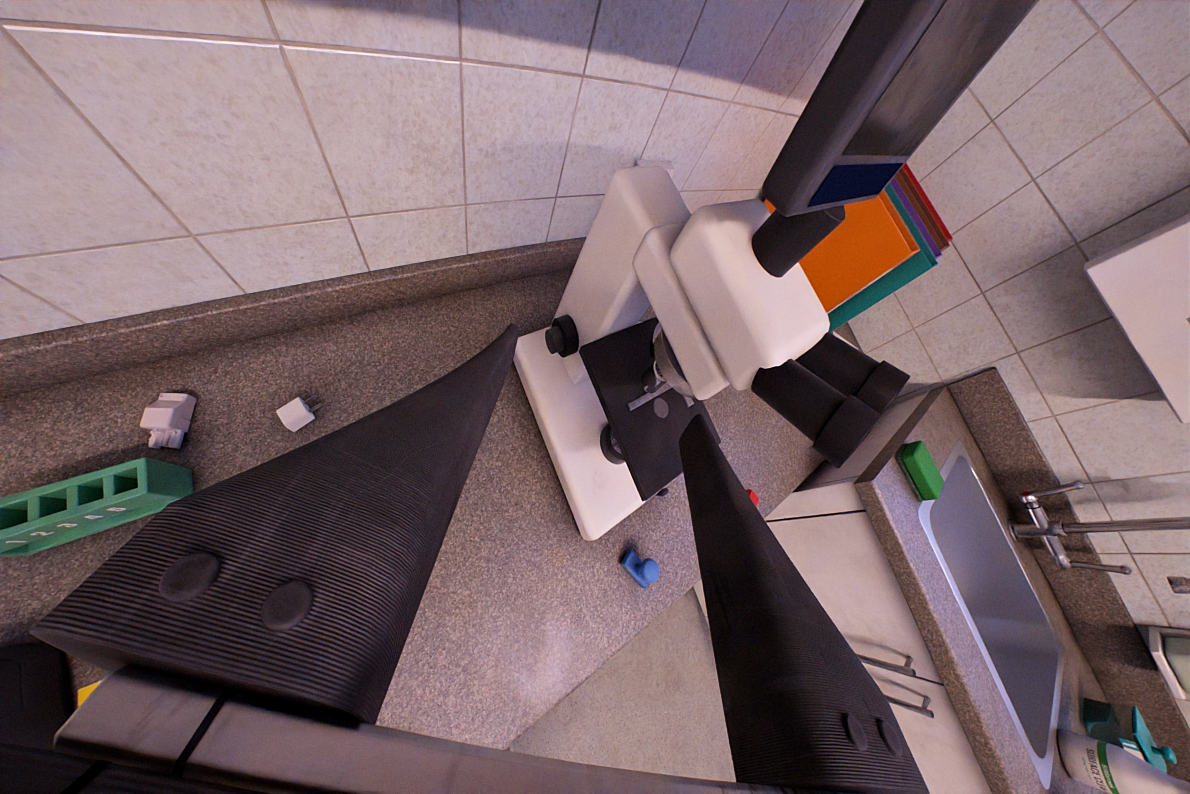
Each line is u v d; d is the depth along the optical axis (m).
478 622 0.412
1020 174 0.635
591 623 0.462
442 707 0.372
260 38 0.220
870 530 0.615
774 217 0.192
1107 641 0.663
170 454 0.344
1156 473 0.573
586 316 0.392
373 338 0.466
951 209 0.740
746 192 0.734
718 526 0.084
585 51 0.335
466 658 0.395
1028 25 0.576
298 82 0.249
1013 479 0.745
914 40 0.097
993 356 0.739
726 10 0.363
